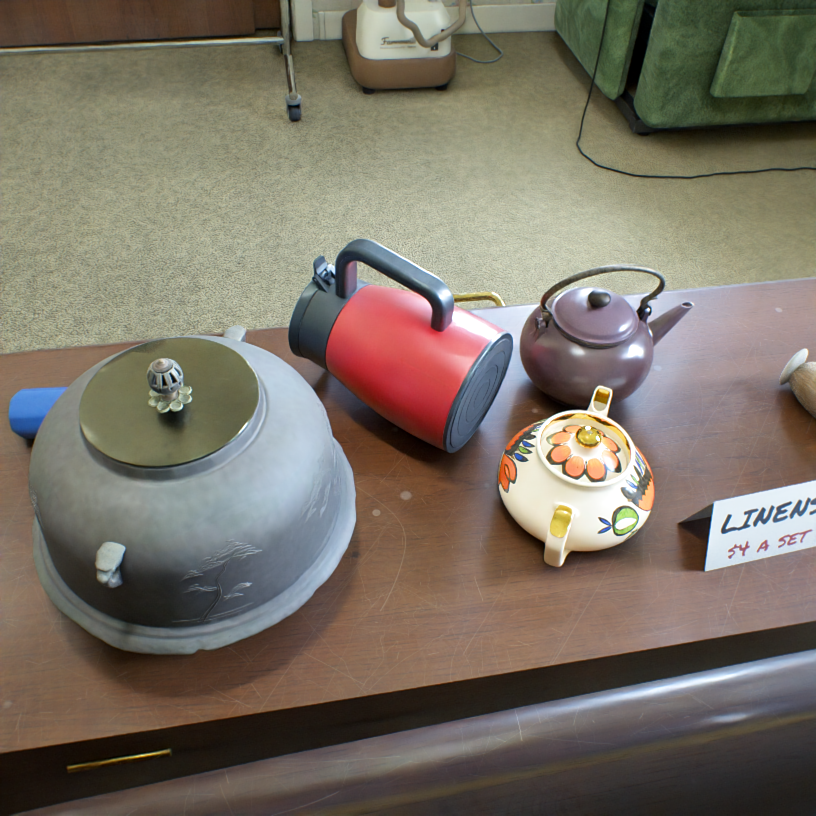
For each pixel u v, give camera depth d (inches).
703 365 35.73
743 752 19.83
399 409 29.53
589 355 31.10
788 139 90.20
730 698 17.74
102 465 21.50
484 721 17.66
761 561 28.84
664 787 20.88
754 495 27.50
